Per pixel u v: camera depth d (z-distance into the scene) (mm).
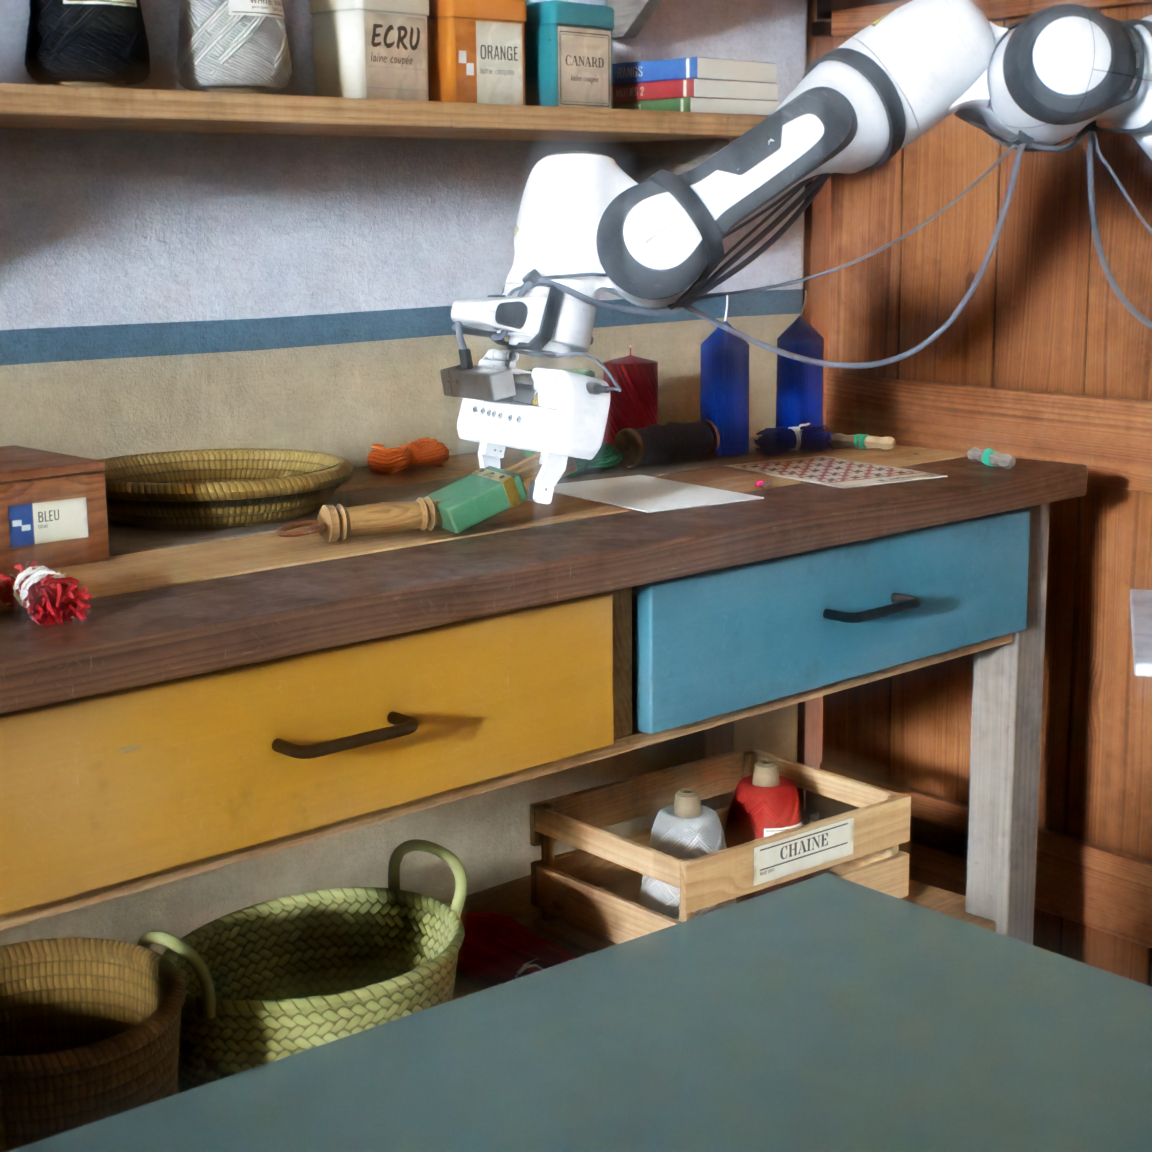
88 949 1633
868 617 1843
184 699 1355
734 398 2219
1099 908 2416
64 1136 779
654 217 1604
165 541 1681
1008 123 1706
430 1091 816
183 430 2018
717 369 2214
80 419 1932
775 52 2590
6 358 1868
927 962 951
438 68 2023
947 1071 831
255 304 2061
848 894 1046
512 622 1568
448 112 1905
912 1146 765
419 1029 878
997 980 928
